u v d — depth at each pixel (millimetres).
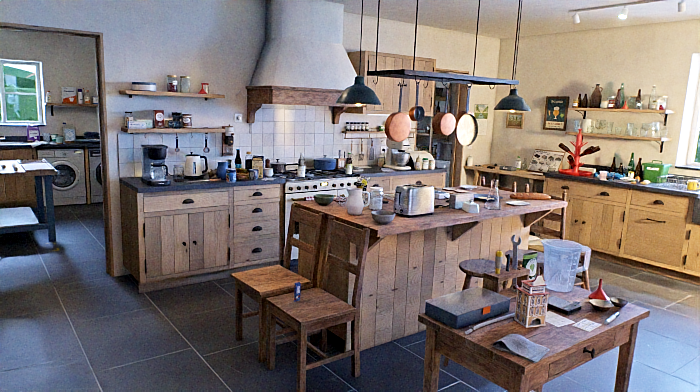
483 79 3677
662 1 4475
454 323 1919
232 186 4535
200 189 4393
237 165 4973
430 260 3679
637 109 5649
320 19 5107
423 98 6141
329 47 5202
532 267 2369
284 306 2956
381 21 5989
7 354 3196
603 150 6235
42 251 5326
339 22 5246
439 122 4032
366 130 6064
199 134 4901
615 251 5615
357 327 3015
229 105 5044
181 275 4418
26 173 5422
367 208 3537
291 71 4870
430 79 3885
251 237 4764
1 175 5293
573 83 6478
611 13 5201
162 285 4383
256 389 2909
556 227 6165
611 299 2243
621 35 5964
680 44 5482
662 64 5638
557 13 5305
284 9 4856
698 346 3670
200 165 4648
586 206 5843
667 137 5653
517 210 3709
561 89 6614
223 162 4610
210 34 4817
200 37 4766
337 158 5768
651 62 5726
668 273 5244
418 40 6381
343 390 2931
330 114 5763
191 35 4714
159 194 4191
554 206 3996
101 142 4523
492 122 7503
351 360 3076
